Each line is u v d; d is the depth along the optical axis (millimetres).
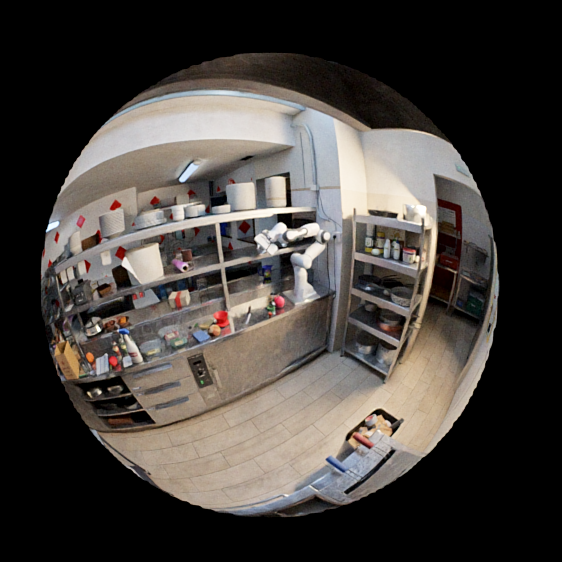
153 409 1228
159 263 1410
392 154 1439
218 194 4435
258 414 1662
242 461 1158
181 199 3674
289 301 1897
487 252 1629
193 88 176
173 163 2003
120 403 1167
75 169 642
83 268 943
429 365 1786
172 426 1431
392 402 1510
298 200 2218
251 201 1720
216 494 746
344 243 1908
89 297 1100
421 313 1696
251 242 3414
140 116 919
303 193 2115
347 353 2361
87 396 853
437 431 781
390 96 229
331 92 316
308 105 305
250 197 1701
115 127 782
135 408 1176
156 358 1191
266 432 1462
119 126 816
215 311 1771
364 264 2242
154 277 1359
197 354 1372
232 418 1614
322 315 2117
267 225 3193
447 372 1524
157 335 1449
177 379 1304
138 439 1129
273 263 3477
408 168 1358
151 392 1179
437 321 2570
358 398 1689
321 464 1071
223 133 1492
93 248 958
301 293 1915
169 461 1007
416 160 1225
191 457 1127
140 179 2248
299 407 1710
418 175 1293
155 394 1183
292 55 185
